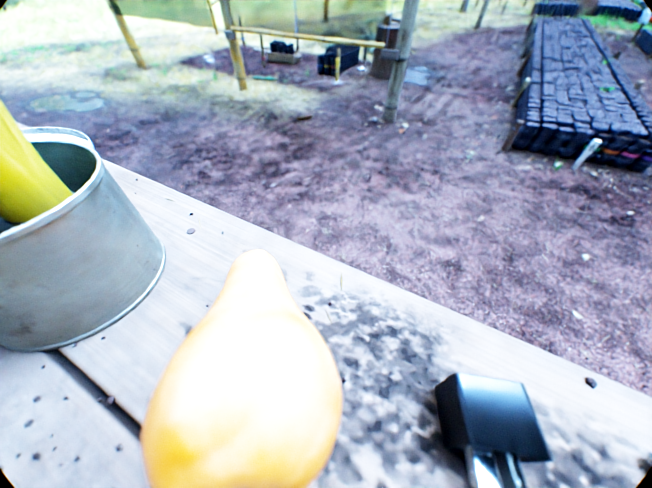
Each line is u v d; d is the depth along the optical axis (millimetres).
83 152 152
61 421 123
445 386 115
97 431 120
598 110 1818
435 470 110
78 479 109
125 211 149
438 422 121
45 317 129
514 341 146
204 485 68
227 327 86
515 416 98
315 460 76
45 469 111
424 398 126
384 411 124
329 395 83
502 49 3807
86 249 127
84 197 122
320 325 152
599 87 2144
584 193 1488
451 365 137
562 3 5561
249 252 153
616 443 116
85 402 128
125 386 132
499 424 97
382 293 168
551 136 1779
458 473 109
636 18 5252
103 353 143
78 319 139
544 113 1813
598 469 110
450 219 1345
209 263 185
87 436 119
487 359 140
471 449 102
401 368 136
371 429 118
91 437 118
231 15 2310
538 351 143
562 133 1645
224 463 68
